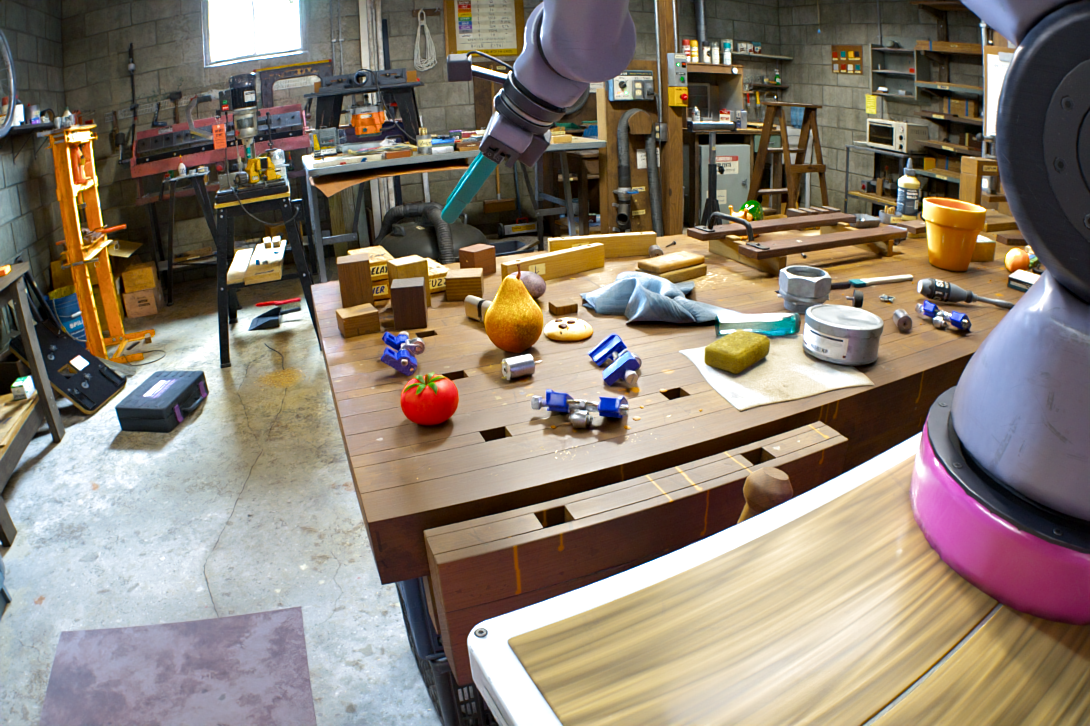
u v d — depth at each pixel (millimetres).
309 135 4519
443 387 649
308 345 3351
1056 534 188
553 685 212
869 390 674
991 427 226
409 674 1366
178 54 4193
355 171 3375
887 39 4521
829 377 707
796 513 296
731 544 281
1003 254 1229
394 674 1365
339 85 3231
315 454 2320
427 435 643
